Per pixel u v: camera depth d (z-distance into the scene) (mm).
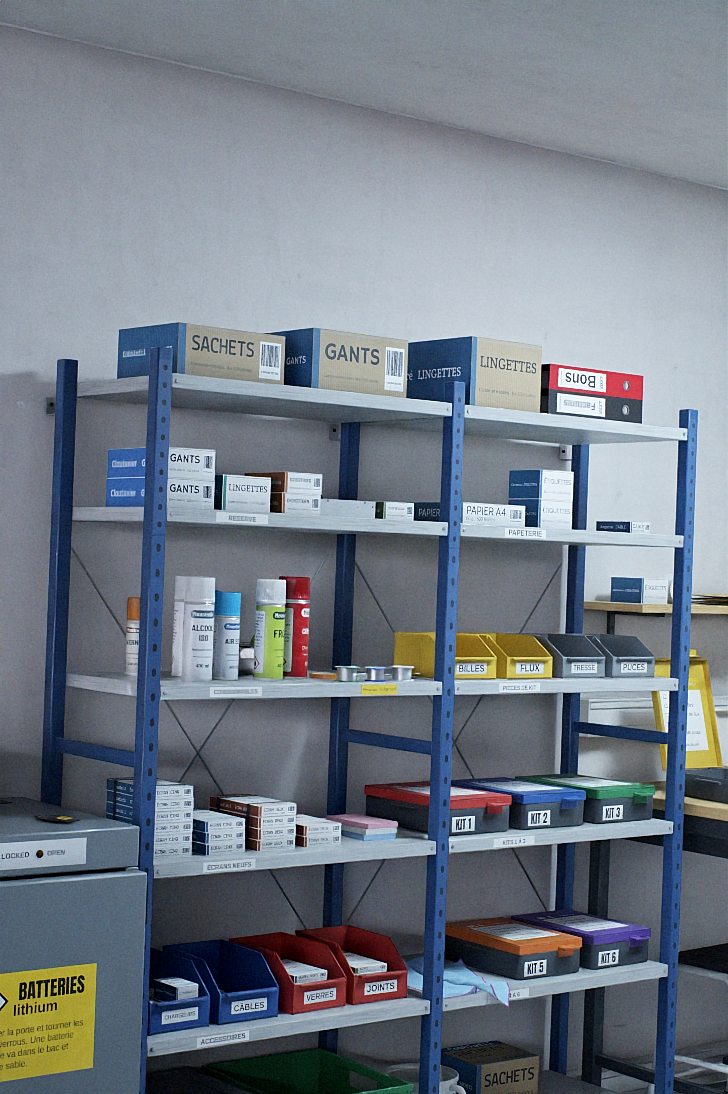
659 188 5335
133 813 3780
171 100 4326
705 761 5098
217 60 4304
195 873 3844
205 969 3993
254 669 4064
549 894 5112
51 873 3565
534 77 4350
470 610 4918
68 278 4168
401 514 4222
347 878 4680
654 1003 5377
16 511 4098
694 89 4402
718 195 5490
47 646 4083
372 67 4316
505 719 5001
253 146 4469
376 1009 4144
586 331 5164
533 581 5056
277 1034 3978
